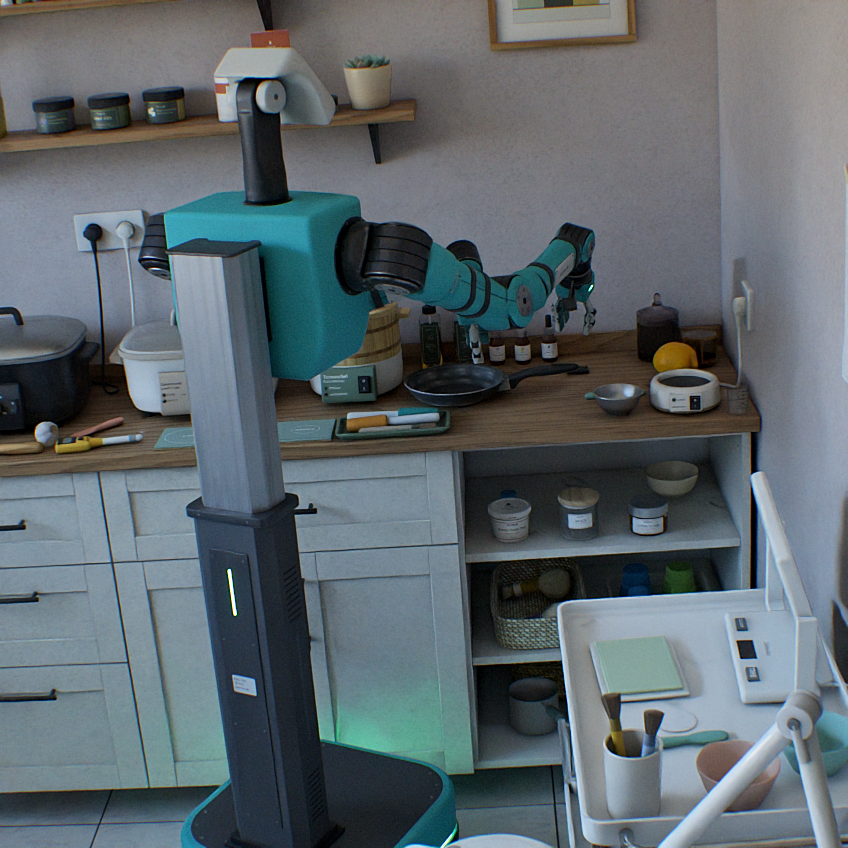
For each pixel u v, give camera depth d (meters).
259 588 2.510
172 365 3.095
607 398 2.940
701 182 3.240
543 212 3.270
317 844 2.705
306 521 3.030
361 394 3.117
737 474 3.046
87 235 3.274
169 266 2.619
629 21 3.111
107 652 3.133
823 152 2.232
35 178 3.266
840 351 2.212
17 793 3.440
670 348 3.131
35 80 3.194
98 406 3.262
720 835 1.815
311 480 2.993
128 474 2.997
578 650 2.266
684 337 3.199
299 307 2.432
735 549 3.128
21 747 3.225
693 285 3.317
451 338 3.370
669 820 1.809
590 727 2.060
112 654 3.134
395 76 3.178
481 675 3.573
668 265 3.303
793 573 1.974
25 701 3.137
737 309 2.958
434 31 3.145
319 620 3.096
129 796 3.403
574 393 3.115
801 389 2.516
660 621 2.332
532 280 2.760
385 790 2.888
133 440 3.016
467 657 3.141
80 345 3.192
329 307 2.443
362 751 3.025
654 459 3.441
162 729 3.192
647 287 3.321
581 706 2.114
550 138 3.215
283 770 2.627
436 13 3.132
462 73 3.173
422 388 3.184
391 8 3.131
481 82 3.179
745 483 2.997
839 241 2.171
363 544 3.037
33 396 3.093
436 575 3.056
